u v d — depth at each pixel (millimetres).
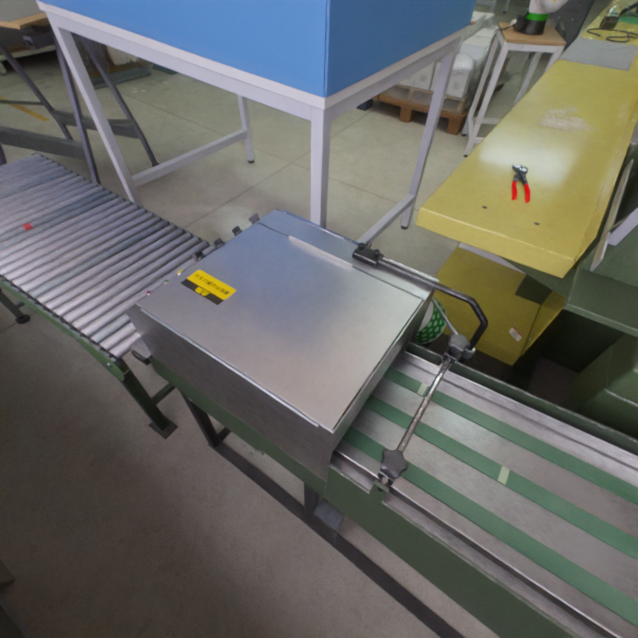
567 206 881
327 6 807
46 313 920
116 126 2275
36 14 1617
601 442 627
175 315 631
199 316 632
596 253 657
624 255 672
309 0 816
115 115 2962
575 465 627
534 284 1289
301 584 1017
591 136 1138
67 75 1769
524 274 1433
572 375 1503
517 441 658
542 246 777
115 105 3085
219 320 627
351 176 2527
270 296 671
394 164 2659
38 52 3467
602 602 505
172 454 1230
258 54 970
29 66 3534
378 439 672
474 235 834
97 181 2032
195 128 2899
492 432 674
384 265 732
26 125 2758
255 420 695
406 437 582
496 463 632
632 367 680
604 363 798
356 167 2613
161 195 2263
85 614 969
